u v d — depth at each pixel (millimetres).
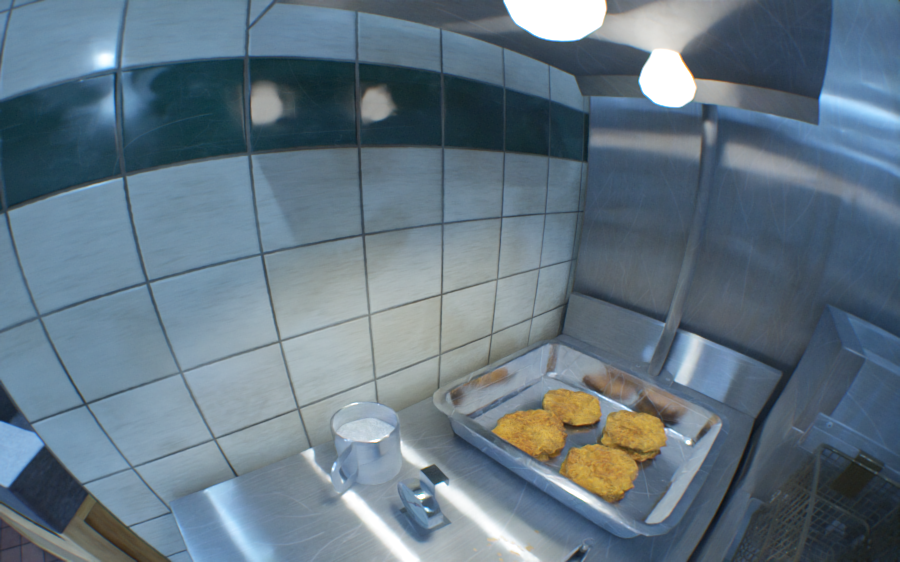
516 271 572
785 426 285
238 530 321
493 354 636
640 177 501
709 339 508
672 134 419
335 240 367
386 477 391
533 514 345
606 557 281
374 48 275
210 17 175
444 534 329
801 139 256
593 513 311
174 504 341
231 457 403
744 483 317
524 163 475
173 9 151
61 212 195
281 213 319
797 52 87
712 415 384
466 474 405
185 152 238
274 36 218
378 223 388
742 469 371
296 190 317
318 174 321
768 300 402
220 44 198
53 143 162
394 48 286
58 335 231
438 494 379
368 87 299
